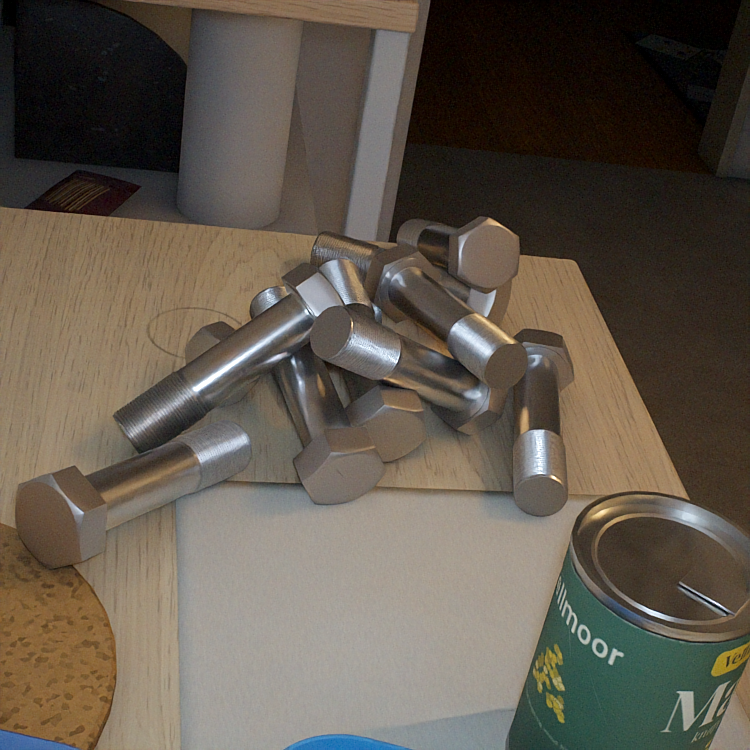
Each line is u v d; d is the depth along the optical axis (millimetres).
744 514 1970
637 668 440
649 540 470
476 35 3753
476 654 561
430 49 3585
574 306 843
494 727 527
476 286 751
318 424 628
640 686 443
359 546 610
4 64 1654
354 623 565
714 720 463
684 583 450
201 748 495
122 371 702
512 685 549
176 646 539
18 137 1415
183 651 537
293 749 444
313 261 815
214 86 1283
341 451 607
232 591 571
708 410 2208
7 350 702
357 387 666
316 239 814
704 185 3055
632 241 2732
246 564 588
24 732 477
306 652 547
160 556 584
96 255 804
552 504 643
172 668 528
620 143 3201
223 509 618
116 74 1388
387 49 917
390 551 611
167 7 1490
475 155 2995
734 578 459
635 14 4199
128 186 1367
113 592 560
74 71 1381
